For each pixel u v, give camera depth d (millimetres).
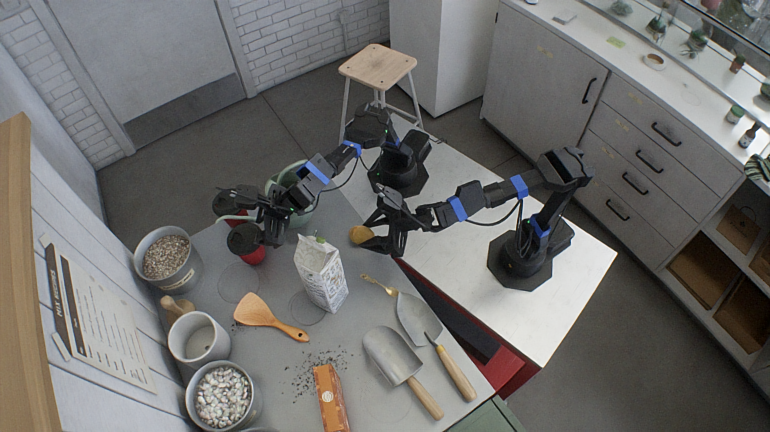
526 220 1139
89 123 2280
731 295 1684
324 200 1191
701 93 1459
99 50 2033
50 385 389
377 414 854
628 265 2018
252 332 968
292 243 1111
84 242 752
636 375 1690
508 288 1207
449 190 1425
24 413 348
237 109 2809
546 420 1614
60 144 2025
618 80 1565
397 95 2827
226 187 2402
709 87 1484
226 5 2295
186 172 2485
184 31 2272
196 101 2651
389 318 982
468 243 1302
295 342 953
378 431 833
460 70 2464
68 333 520
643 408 1601
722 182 1339
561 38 1720
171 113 2598
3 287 436
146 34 2144
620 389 1661
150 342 838
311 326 975
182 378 901
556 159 905
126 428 535
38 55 1826
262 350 942
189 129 2715
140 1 1993
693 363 1691
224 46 2497
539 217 1089
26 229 505
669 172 1547
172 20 2181
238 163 2510
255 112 2781
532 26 1821
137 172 2506
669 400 1606
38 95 1947
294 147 2570
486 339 1587
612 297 1922
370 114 1057
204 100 2682
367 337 952
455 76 2478
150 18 2094
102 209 2292
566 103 1884
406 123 1623
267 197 919
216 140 2638
